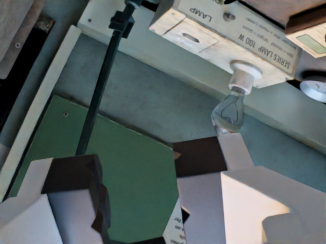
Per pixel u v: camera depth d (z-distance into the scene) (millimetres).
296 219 64
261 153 1043
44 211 83
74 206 85
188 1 756
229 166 83
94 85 959
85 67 958
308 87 992
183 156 90
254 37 789
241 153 87
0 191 861
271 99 1002
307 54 876
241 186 78
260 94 996
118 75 975
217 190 84
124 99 973
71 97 944
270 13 790
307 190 71
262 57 791
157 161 961
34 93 924
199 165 86
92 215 86
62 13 956
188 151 91
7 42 652
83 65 957
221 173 82
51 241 85
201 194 85
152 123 983
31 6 708
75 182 86
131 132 953
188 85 1013
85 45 963
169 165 966
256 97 992
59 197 84
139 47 934
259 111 991
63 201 85
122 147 945
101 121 939
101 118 940
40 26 921
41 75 932
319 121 1031
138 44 935
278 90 1009
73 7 964
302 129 1016
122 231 926
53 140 909
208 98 1022
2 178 865
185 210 86
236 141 92
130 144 950
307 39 741
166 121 992
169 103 998
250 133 1041
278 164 1052
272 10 777
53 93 935
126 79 978
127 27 878
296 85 1058
